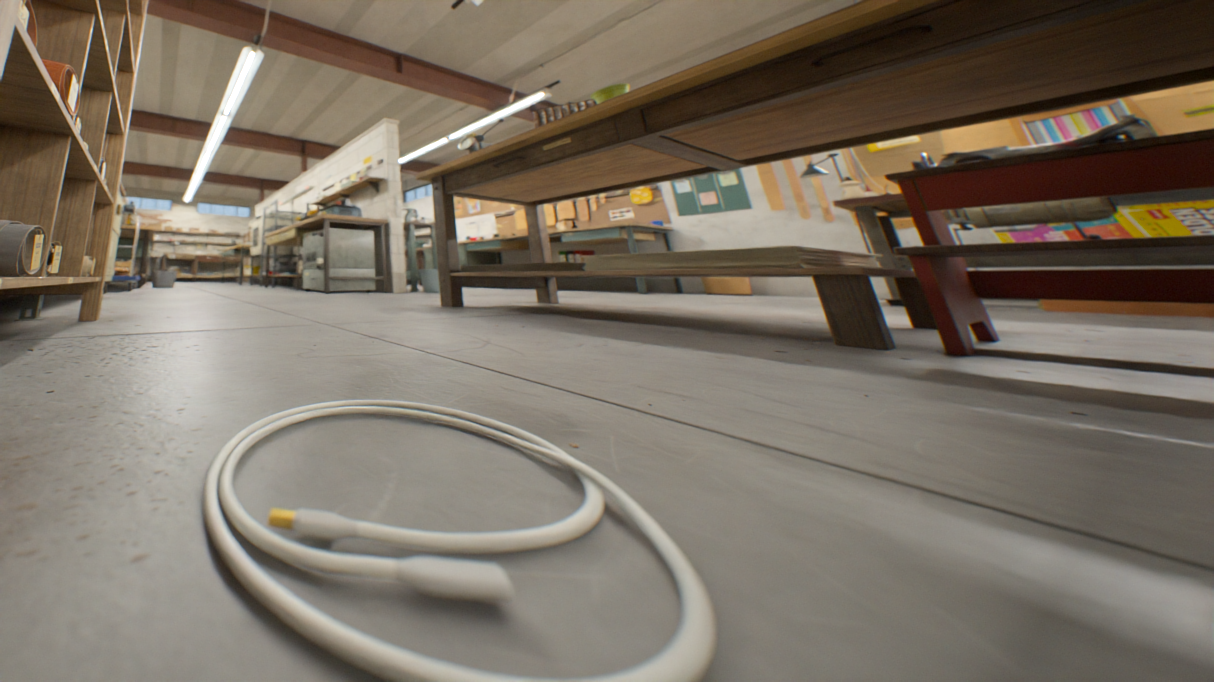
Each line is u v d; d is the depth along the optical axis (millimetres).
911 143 2424
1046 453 249
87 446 248
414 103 4212
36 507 183
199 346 609
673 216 3518
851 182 1886
